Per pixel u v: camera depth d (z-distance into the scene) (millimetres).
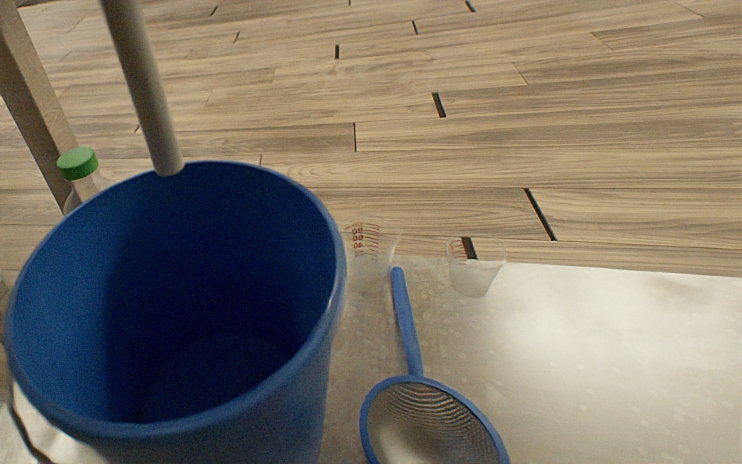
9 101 494
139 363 449
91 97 1583
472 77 1163
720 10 1177
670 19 1192
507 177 849
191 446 217
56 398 293
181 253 442
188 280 459
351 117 1126
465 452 365
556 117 964
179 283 458
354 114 1135
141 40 247
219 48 1725
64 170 436
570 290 467
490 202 807
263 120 1205
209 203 413
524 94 1055
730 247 666
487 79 1141
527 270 493
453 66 1229
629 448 362
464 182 859
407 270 520
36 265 336
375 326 471
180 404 443
